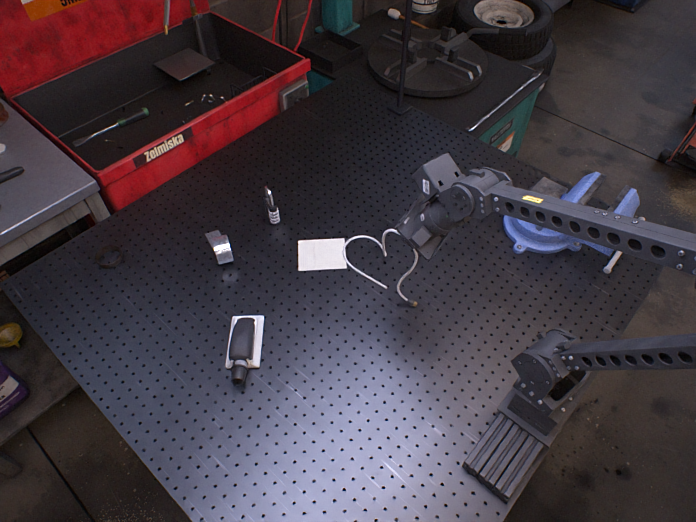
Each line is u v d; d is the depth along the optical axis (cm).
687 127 295.1
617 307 114.4
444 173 85.4
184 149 152.3
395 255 124.0
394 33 226.5
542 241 122.7
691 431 181.0
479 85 214.9
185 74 182.4
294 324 111.5
